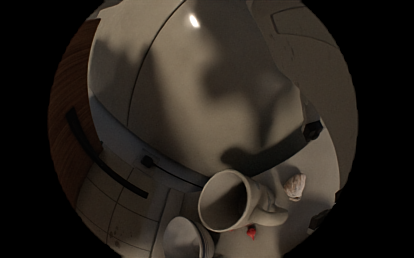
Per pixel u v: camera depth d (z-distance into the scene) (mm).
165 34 113
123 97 202
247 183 74
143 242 77
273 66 120
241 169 311
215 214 94
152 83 173
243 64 132
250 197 61
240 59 128
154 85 175
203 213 88
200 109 194
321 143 65
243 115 187
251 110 178
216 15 86
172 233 121
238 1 57
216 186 123
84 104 74
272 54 58
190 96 181
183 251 71
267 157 257
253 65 129
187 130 233
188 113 204
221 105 183
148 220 160
